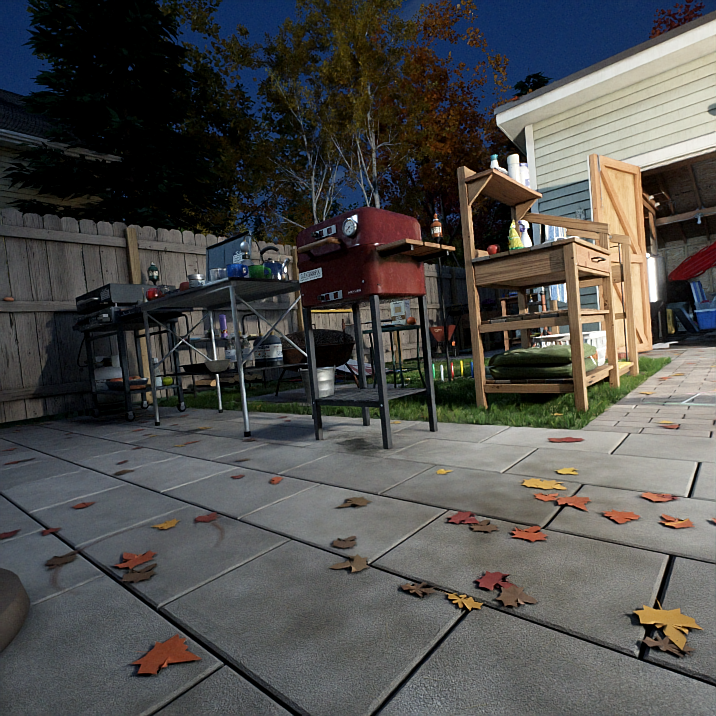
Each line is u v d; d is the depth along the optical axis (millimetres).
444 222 18654
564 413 2040
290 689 549
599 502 1017
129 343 4419
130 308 3189
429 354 1929
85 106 9553
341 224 1736
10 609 716
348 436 2008
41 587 871
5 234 3684
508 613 652
